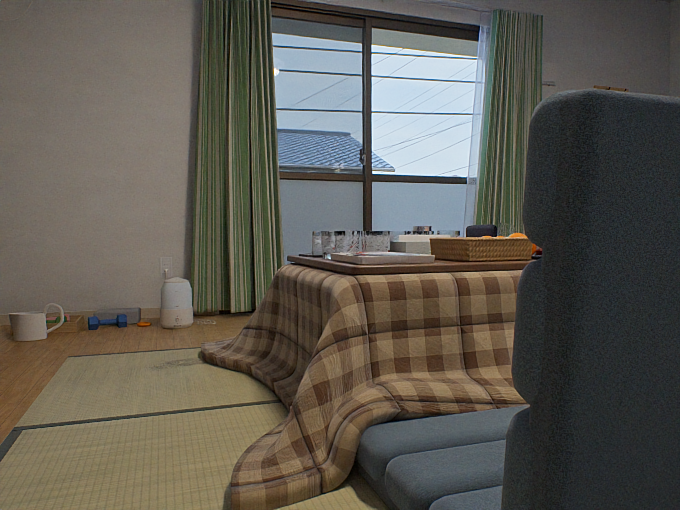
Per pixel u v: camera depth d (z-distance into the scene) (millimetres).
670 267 542
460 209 3865
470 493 800
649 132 510
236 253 3168
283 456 1053
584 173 499
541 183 537
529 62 3813
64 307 3023
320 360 1174
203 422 1400
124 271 3119
